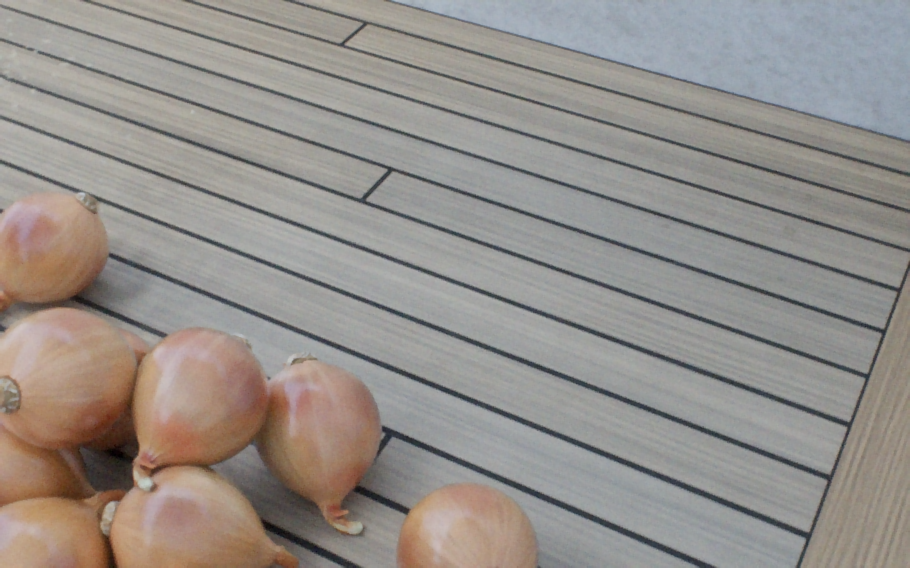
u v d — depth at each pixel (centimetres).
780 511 70.8
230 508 63.2
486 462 73.7
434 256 88.7
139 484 62.5
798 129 101.4
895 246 89.5
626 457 74.0
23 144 99.8
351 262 88.2
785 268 87.6
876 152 98.8
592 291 85.7
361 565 67.9
